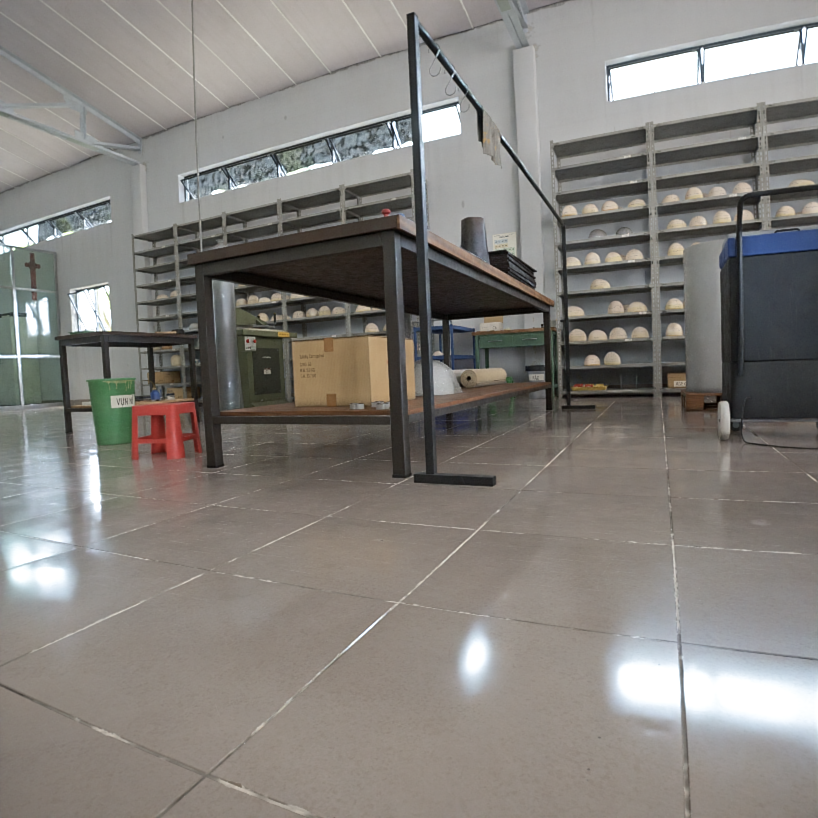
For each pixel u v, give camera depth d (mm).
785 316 2300
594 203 6140
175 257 8227
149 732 562
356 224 1891
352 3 6263
